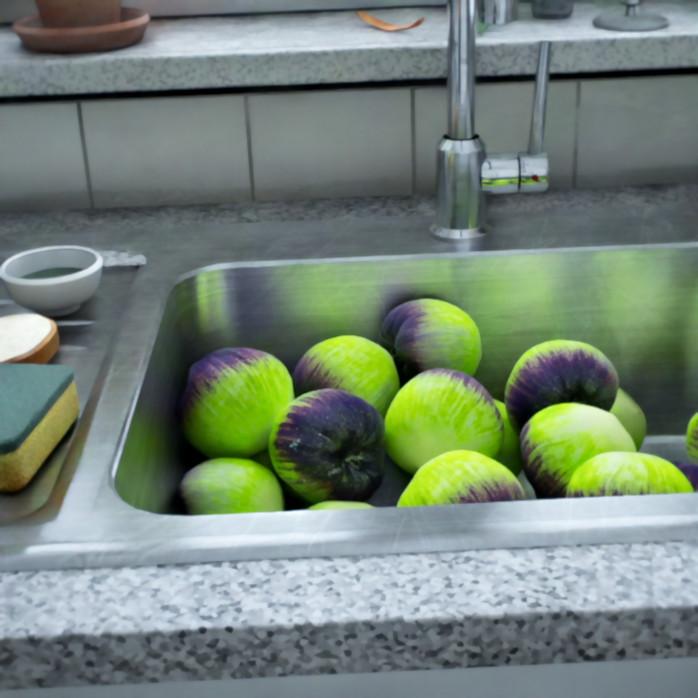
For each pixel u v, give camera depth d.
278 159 1.055
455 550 0.556
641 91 1.037
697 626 0.516
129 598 0.531
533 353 0.847
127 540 0.569
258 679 0.571
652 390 0.965
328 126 1.043
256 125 1.041
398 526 0.572
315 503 0.814
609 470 0.711
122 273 0.923
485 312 0.936
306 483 0.792
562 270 0.925
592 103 1.041
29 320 0.790
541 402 0.825
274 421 0.809
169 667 0.517
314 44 1.015
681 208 0.996
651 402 0.969
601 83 1.033
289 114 1.037
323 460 0.784
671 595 0.519
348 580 0.537
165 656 0.515
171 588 0.537
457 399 0.802
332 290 0.926
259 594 0.530
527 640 0.517
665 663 0.575
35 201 1.065
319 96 1.031
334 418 0.789
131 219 1.034
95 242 0.974
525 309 0.936
